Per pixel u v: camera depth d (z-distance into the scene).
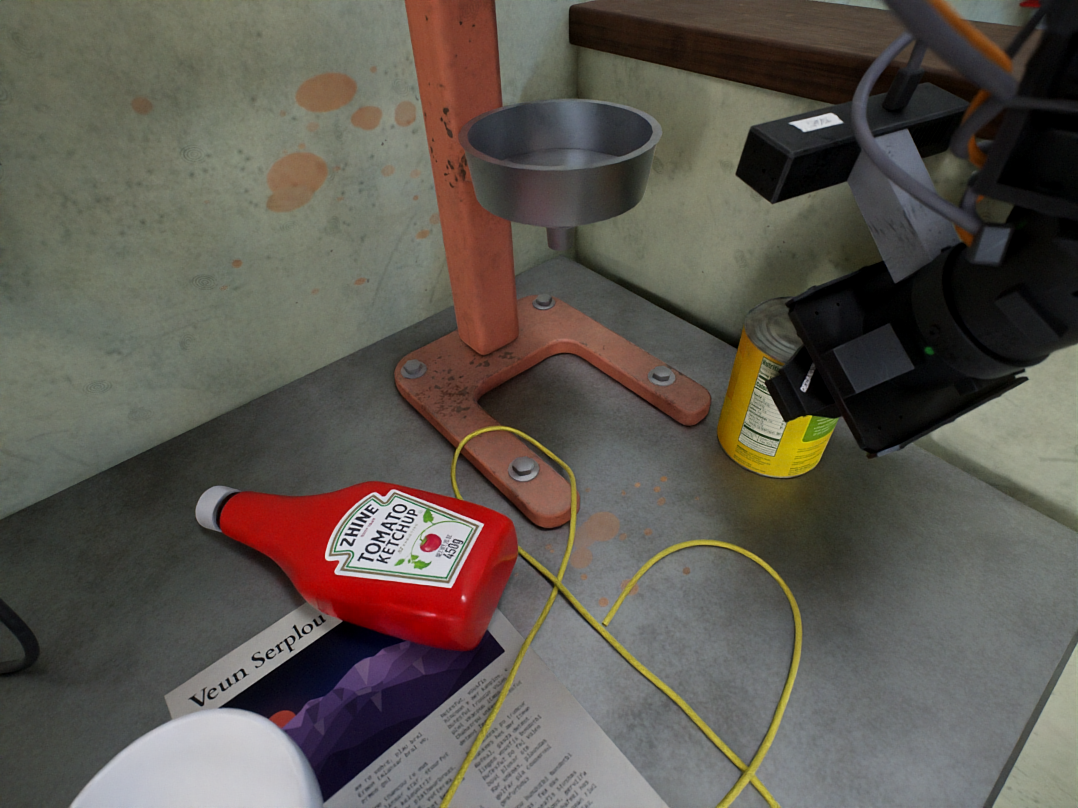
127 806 0.248
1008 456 0.401
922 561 0.356
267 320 0.465
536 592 0.351
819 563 0.358
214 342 0.446
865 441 0.281
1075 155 0.211
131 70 0.332
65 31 0.307
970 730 0.288
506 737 0.293
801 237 0.442
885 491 0.395
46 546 0.387
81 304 0.375
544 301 0.537
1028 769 0.515
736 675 0.311
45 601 0.358
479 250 0.422
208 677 0.320
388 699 0.308
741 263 0.495
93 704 0.312
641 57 0.463
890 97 0.281
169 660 0.328
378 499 0.348
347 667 0.321
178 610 0.350
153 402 0.439
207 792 0.266
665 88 0.471
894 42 0.248
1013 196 0.207
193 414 0.465
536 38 0.492
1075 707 0.451
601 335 0.507
